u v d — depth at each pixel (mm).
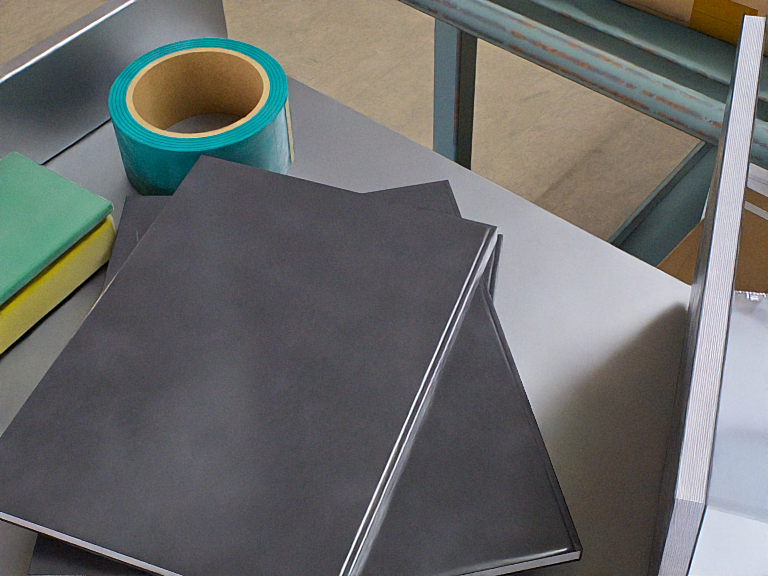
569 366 558
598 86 660
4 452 477
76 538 452
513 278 598
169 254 553
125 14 659
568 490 510
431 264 544
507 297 589
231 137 608
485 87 2071
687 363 399
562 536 454
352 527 449
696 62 801
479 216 630
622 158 1932
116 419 487
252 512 454
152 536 448
